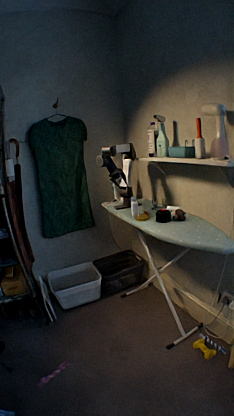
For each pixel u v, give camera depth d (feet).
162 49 3.237
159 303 4.833
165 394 2.097
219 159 2.420
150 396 2.099
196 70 2.735
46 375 2.508
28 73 3.807
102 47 4.536
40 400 1.806
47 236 4.842
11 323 3.889
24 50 3.480
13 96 3.817
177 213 3.431
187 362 2.796
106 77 4.910
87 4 3.534
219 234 2.697
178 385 2.259
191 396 1.915
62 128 4.451
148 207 4.357
